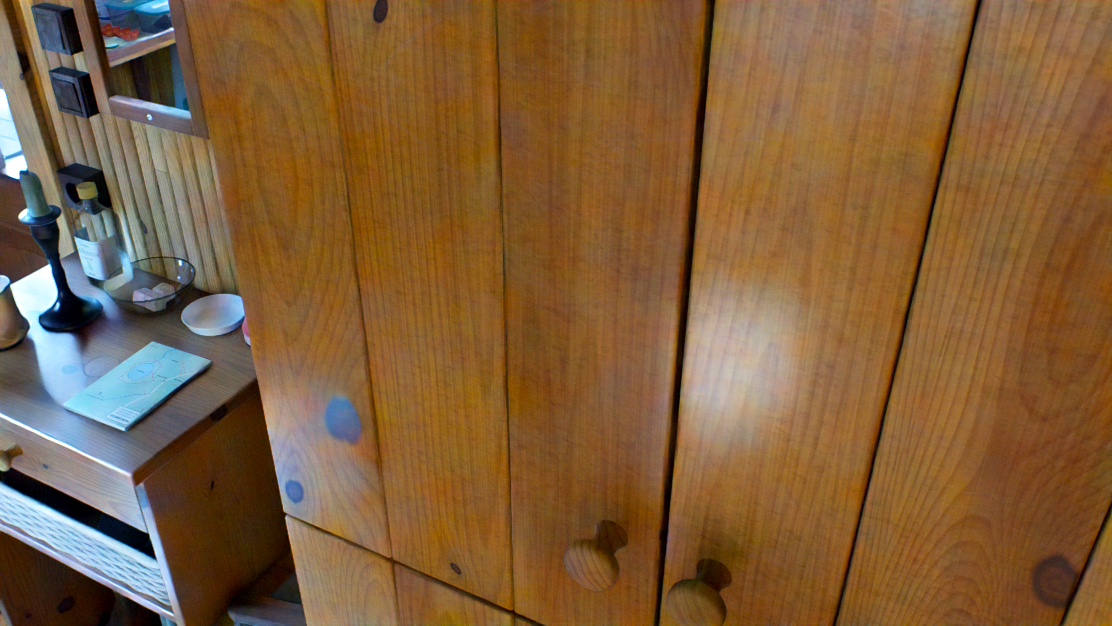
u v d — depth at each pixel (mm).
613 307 515
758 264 462
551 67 463
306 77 538
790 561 542
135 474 1264
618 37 440
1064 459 436
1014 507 460
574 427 571
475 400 600
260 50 544
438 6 476
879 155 410
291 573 1567
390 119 524
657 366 520
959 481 467
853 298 447
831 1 389
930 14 374
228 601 1510
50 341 1502
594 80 456
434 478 656
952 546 487
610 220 489
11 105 1632
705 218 463
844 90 404
